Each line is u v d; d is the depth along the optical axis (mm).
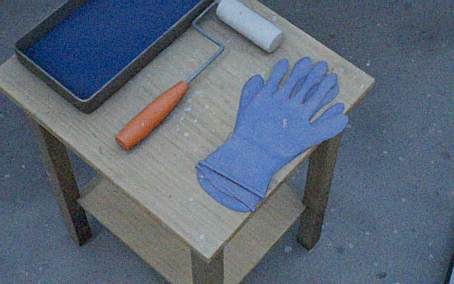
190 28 1093
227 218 944
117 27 1080
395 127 1713
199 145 996
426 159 1673
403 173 1655
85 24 1083
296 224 1592
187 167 979
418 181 1645
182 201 955
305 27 1855
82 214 1464
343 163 1666
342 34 1845
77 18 1088
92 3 1102
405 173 1655
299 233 1526
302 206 1398
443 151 1683
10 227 1584
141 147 994
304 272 1539
